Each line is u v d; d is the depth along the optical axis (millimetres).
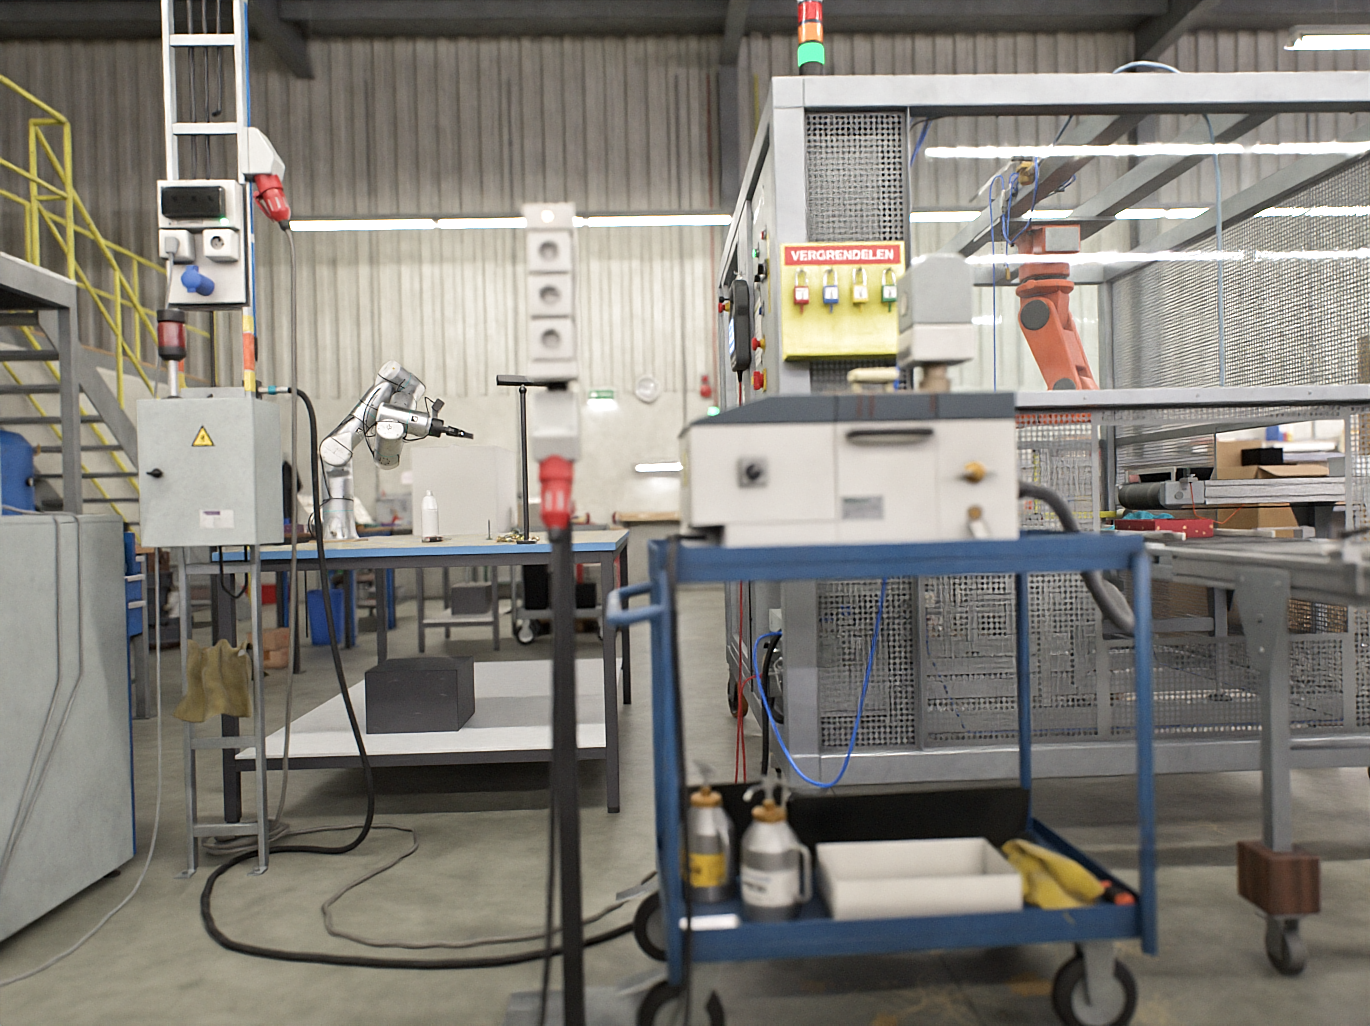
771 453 1783
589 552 3230
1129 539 1770
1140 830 1760
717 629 8060
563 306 1773
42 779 2429
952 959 2147
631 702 5099
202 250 2769
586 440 11830
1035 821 2269
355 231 11737
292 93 11664
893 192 2709
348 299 11731
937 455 1805
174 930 2401
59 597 2514
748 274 3292
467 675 3655
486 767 3868
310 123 11691
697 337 11868
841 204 2563
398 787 3615
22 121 11588
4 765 2307
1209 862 2677
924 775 2555
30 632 2409
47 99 11596
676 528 11879
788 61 11916
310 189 11719
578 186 11836
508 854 2877
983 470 1781
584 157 11835
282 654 6576
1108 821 3037
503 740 3314
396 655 7025
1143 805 1753
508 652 7035
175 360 2653
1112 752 2573
